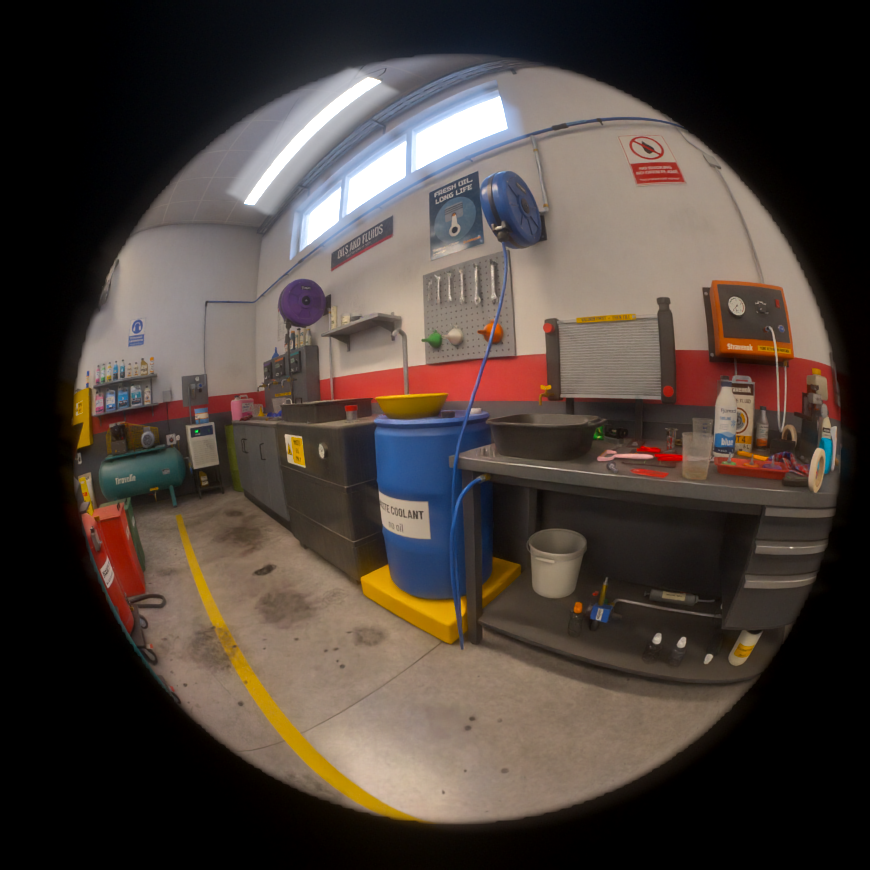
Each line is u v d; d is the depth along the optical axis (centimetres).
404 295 213.4
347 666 115.7
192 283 320.9
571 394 135.7
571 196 131.6
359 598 169.7
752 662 58.5
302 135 108.5
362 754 69.8
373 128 202.6
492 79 129.7
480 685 106.8
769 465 64.6
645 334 112.2
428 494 138.3
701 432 115.3
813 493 43.7
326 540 193.7
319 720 82.8
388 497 147.3
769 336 76.6
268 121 152.2
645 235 115.0
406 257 207.4
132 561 123.5
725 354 93.7
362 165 244.6
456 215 176.2
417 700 99.1
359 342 251.4
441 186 179.1
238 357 399.8
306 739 71.4
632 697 85.7
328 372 286.9
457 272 181.5
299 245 327.1
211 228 319.0
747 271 87.5
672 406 123.9
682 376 118.9
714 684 72.3
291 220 320.3
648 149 96.1
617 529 147.1
